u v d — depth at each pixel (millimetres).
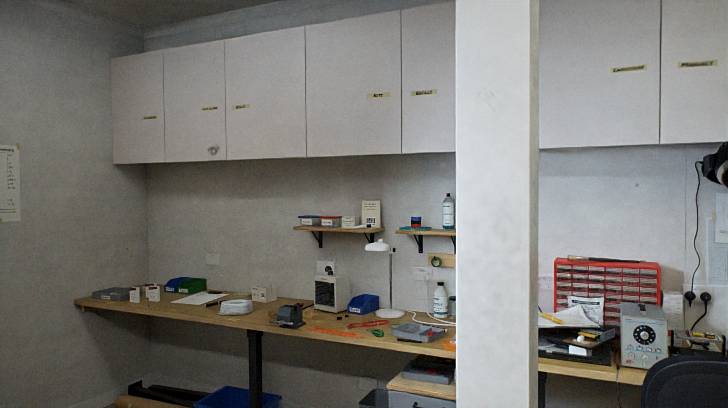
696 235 2171
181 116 3078
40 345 2933
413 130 2439
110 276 3345
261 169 3174
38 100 2913
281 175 3110
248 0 2994
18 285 2821
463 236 984
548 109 2172
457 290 992
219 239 3338
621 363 1888
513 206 941
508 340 953
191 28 3375
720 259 2154
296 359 3106
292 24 3041
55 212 3008
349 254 2924
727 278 2143
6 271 2764
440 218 2682
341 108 2604
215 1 3006
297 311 2460
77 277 3136
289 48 2728
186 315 2717
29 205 2872
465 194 979
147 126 3205
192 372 3479
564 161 2409
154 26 3454
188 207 3447
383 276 2836
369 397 2753
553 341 2160
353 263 2915
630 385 2319
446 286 2680
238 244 3271
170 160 3129
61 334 3046
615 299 2202
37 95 2908
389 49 2479
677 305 2120
